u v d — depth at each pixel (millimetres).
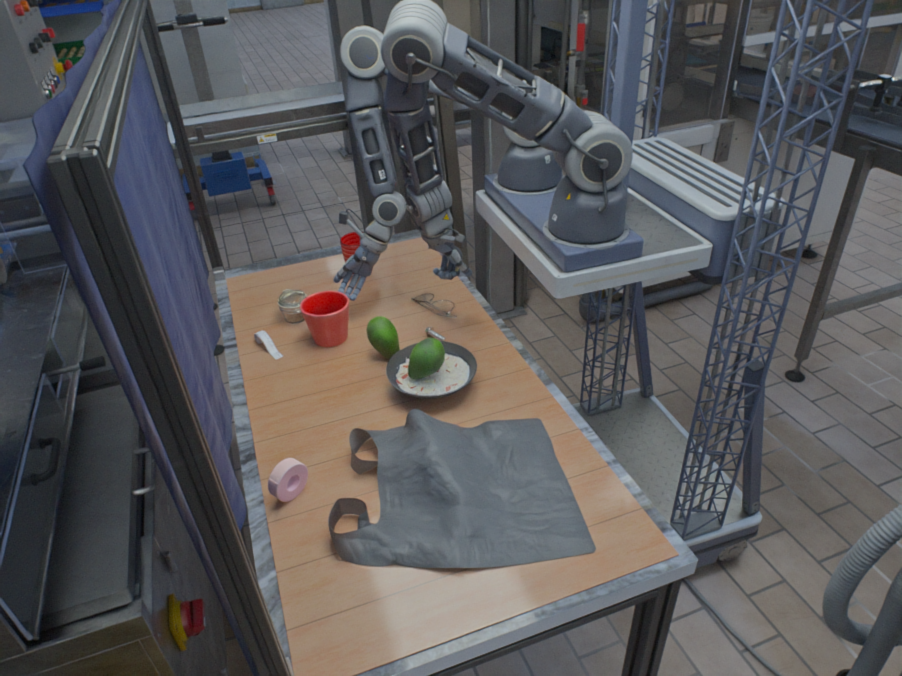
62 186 415
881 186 3813
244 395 1353
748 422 1473
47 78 1785
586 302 2742
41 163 436
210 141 2378
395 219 1437
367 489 1116
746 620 1671
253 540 1045
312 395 1335
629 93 1245
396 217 1435
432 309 1579
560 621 924
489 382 1335
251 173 4118
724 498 1640
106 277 455
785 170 1180
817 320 2284
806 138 1154
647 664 1127
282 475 1066
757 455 1578
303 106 2645
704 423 1459
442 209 1279
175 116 1554
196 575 1390
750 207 1208
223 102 2629
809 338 2324
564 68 2240
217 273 1758
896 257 3129
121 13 973
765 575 1773
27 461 1266
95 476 1221
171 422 543
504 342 1448
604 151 1097
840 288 2933
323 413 1287
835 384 2400
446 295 1628
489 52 1064
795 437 2192
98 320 480
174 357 527
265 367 1425
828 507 1946
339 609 932
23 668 900
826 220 2980
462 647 877
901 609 1101
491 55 1067
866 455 2106
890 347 2560
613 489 1083
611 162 1109
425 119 1125
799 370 2419
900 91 2241
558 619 919
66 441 1226
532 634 917
